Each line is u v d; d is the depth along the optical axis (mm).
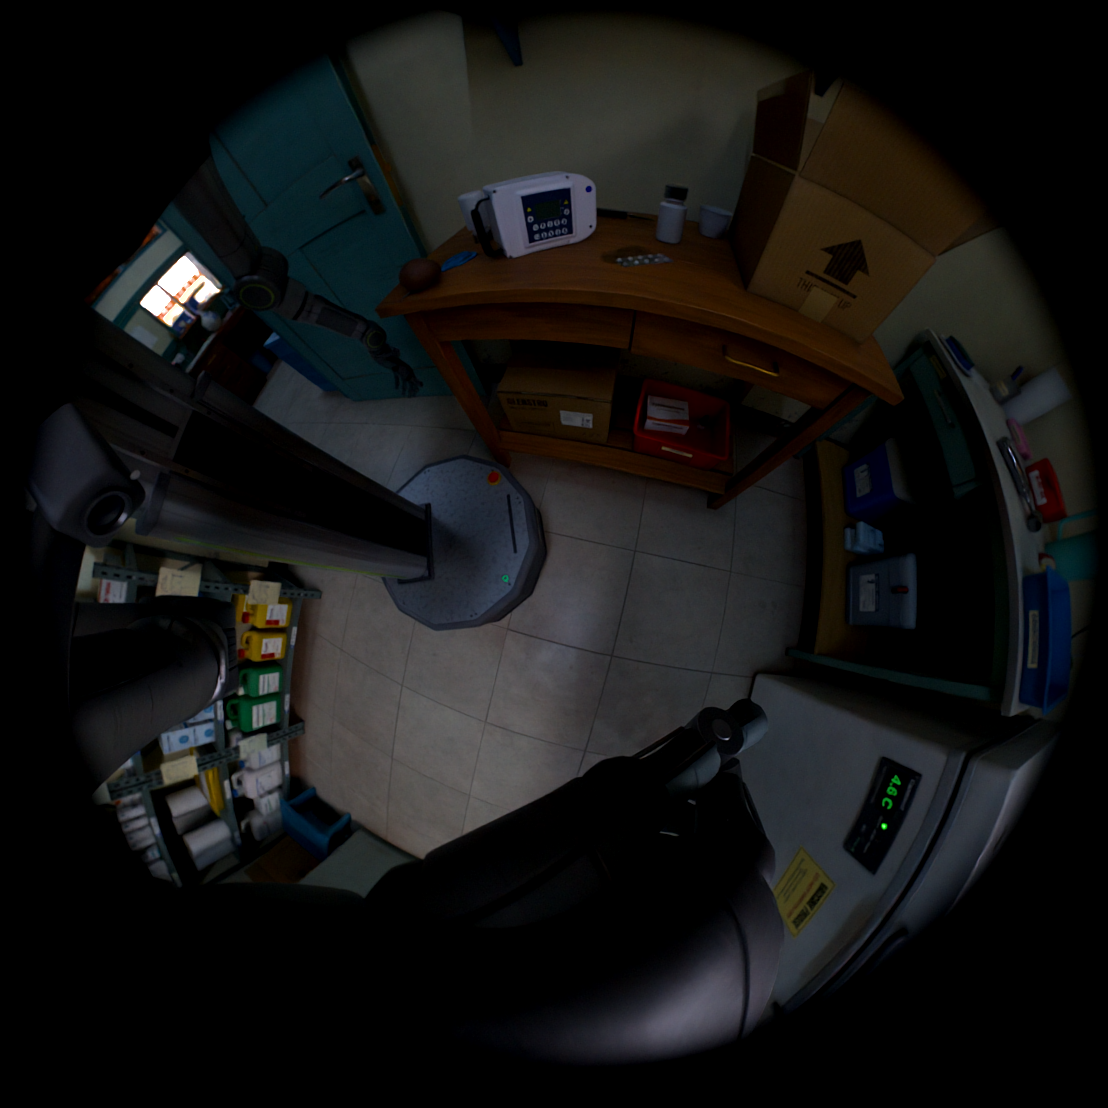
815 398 354
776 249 198
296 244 359
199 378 145
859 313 206
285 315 307
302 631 1005
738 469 1017
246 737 640
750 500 981
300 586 1067
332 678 937
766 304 273
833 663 569
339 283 555
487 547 758
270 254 188
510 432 962
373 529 530
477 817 748
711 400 806
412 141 217
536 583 909
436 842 708
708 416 827
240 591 617
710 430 894
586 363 737
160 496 111
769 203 163
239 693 587
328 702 907
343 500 445
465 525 781
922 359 303
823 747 383
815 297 229
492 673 909
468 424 1181
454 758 827
